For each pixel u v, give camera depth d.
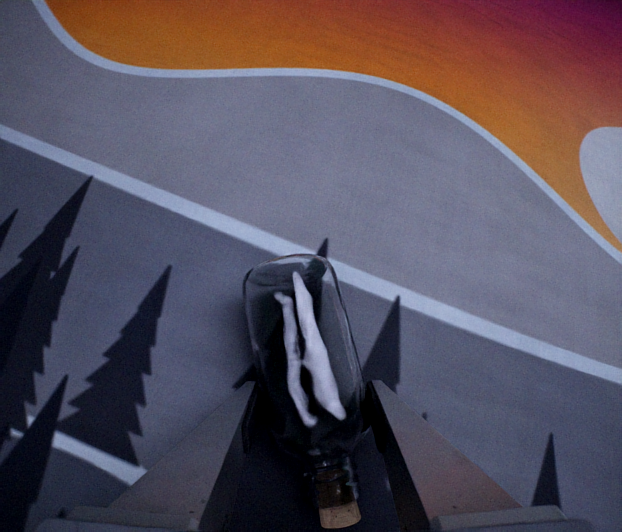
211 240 0.176
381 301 0.172
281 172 0.196
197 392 0.147
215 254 0.173
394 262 0.181
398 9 0.285
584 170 0.229
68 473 0.127
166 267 0.168
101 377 0.144
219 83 0.221
